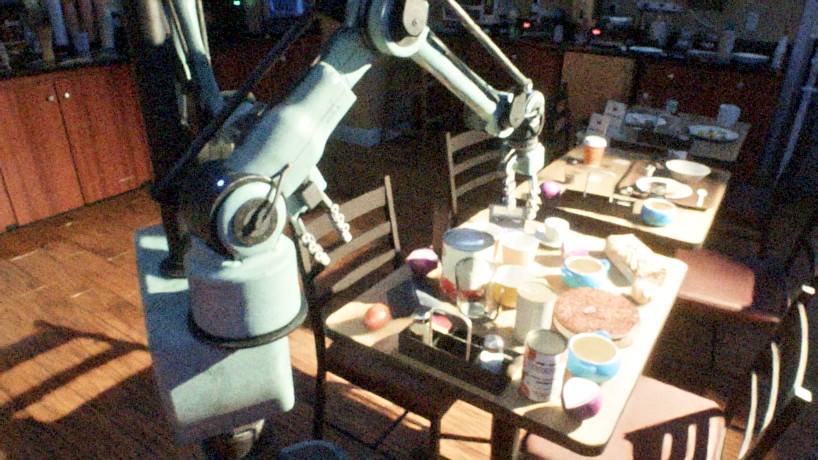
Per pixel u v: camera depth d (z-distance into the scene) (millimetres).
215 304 720
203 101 863
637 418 1307
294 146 726
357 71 820
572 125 4421
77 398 1971
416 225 3342
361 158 4425
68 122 3076
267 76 4182
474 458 1787
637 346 1130
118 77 3263
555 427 927
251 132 724
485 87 968
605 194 1874
